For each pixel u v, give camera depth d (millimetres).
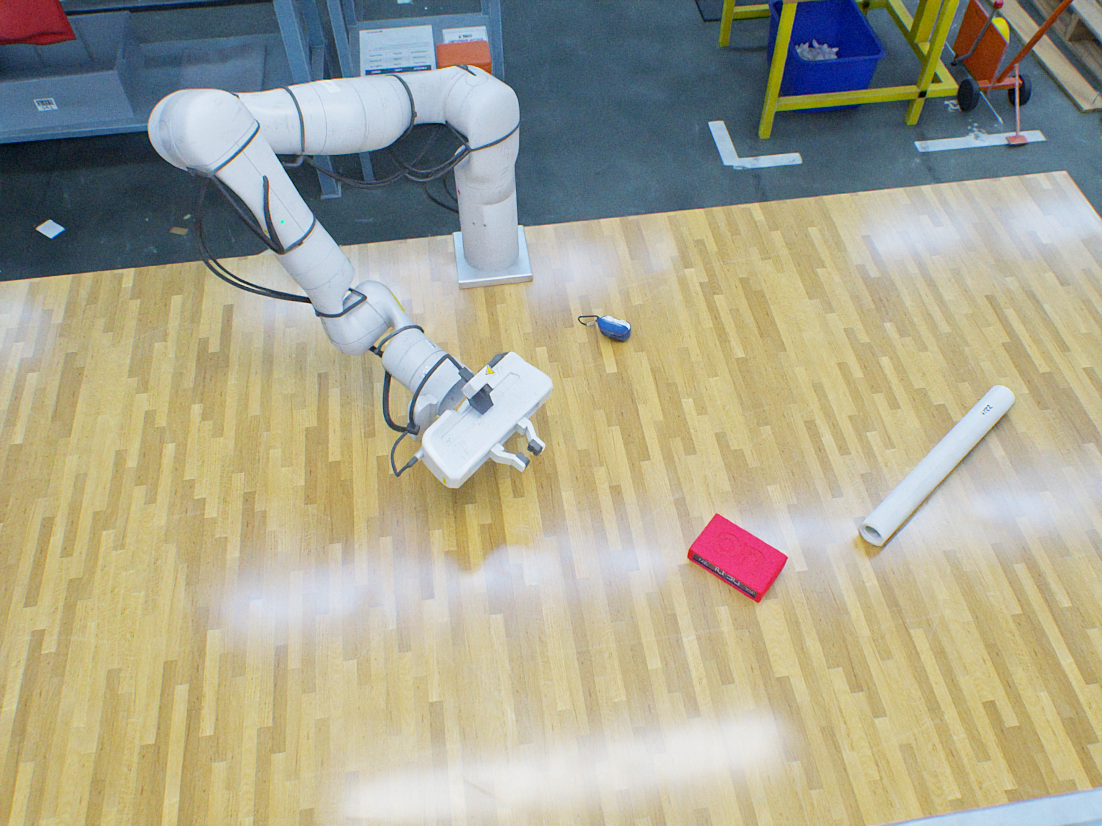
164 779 1083
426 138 3024
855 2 3145
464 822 1055
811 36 3267
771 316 1521
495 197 1438
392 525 1287
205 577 1239
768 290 1557
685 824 1054
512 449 1363
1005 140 3018
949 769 1091
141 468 1343
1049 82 3211
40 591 1227
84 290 1556
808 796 1072
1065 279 1572
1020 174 2917
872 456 1356
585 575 1241
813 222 1657
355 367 1456
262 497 1314
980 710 1132
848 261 1598
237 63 2832
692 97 3158
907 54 3312
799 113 3105
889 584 1233
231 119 1038
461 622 1201
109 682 1153
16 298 1545
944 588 1230
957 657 1173
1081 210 1677
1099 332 1501
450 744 1108
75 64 2849
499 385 1252
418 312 1526
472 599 1220
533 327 1507
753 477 1334
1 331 1501
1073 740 1111
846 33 3198
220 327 1506
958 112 3109
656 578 1238
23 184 2886
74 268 2666
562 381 1440
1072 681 1154
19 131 2657
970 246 1620
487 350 1477
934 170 2928
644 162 2951
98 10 3244
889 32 3397
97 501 1310
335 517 1294
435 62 2758
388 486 1325
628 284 1565
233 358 1467
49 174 2916
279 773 1088
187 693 1145
